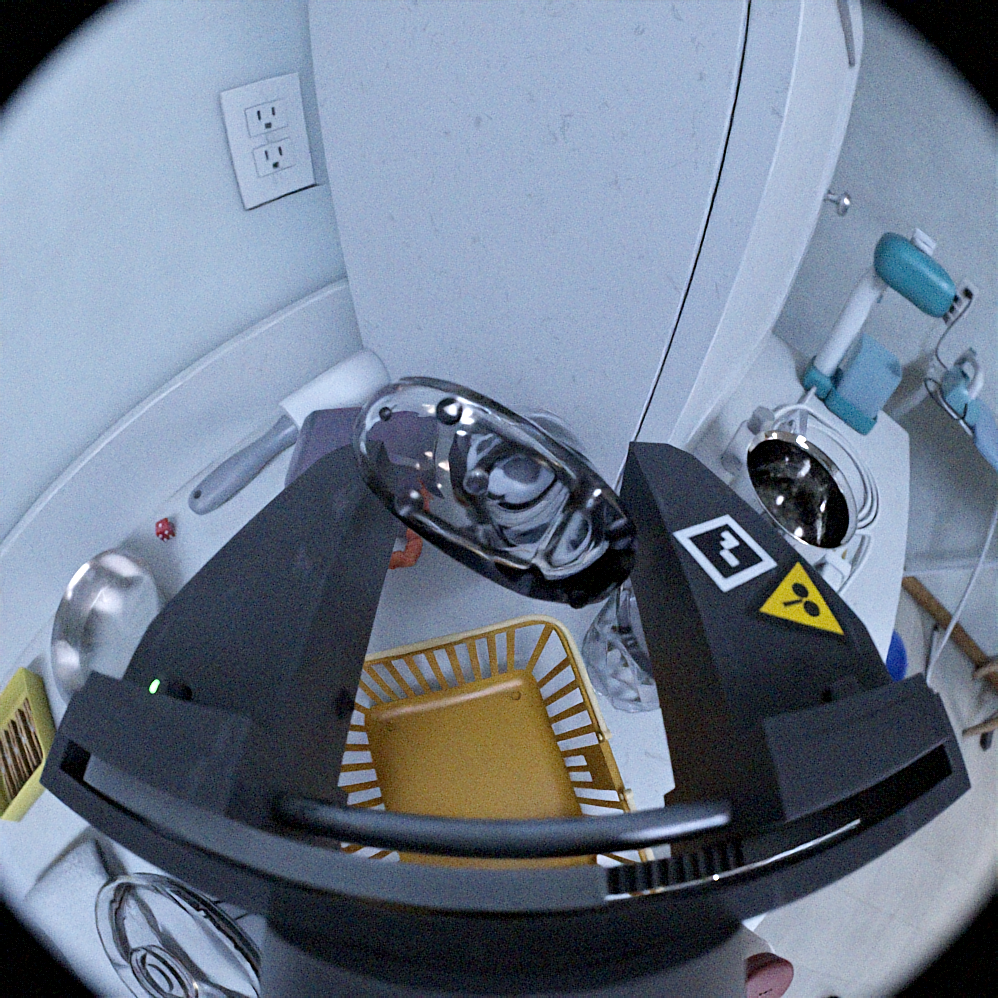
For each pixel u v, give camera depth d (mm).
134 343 240
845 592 287
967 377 537
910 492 1033
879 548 311
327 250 336
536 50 98
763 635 53
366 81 151
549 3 75
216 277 268
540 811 208
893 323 800
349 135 193
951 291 206
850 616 53
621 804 152
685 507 77
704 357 159
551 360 225
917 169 424
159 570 292
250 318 321
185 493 339
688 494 80
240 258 275
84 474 241
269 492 341
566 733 208
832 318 968
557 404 246
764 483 265
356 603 77
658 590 76
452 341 277
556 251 173
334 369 356
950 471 850
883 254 254
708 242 123
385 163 196
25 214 94
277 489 342
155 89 111
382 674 259
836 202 272
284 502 81
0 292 109
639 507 89
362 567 81
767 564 64
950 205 407
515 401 273
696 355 161
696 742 52
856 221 700
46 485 219
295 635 55
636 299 162
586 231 154
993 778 569
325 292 353
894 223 604
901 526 326
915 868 512
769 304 349
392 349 344
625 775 221
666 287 148
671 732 62
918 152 382
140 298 222
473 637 198
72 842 131
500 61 109
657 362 176
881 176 537
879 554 307
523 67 107
